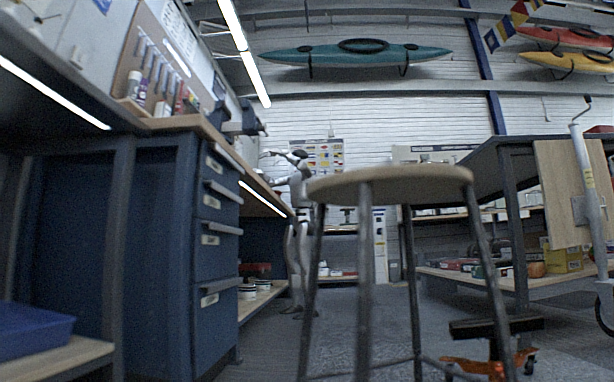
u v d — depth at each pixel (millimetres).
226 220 1156
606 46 4957
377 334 1561
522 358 778
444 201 2697
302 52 4957
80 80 550
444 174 443
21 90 530
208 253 949
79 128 755
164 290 805
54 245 847
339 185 479
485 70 5253
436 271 2011
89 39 1230
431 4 5971
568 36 4971
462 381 851
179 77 2200
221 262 1061
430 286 2692
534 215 4558
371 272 397
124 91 1514
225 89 3374
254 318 2031
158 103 1807
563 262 1085
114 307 654
